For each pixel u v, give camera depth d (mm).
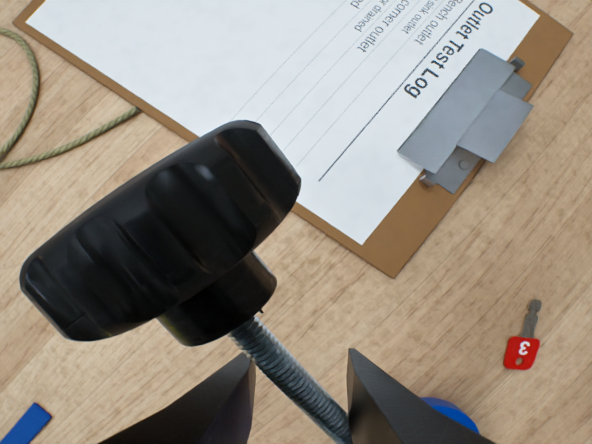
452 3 298
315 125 291
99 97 295
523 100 294
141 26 295
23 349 284
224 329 91
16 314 286
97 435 281
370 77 293
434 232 291
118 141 293
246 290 93
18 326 285
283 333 287
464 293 289
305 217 288
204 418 81
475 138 278
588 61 300
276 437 282
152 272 72
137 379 284
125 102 295
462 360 286
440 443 71
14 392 282
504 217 292
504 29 297
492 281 289
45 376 283
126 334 286
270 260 289
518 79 294
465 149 279
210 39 294
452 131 284
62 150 289
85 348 285
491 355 286
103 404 282
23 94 295
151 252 69
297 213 288
